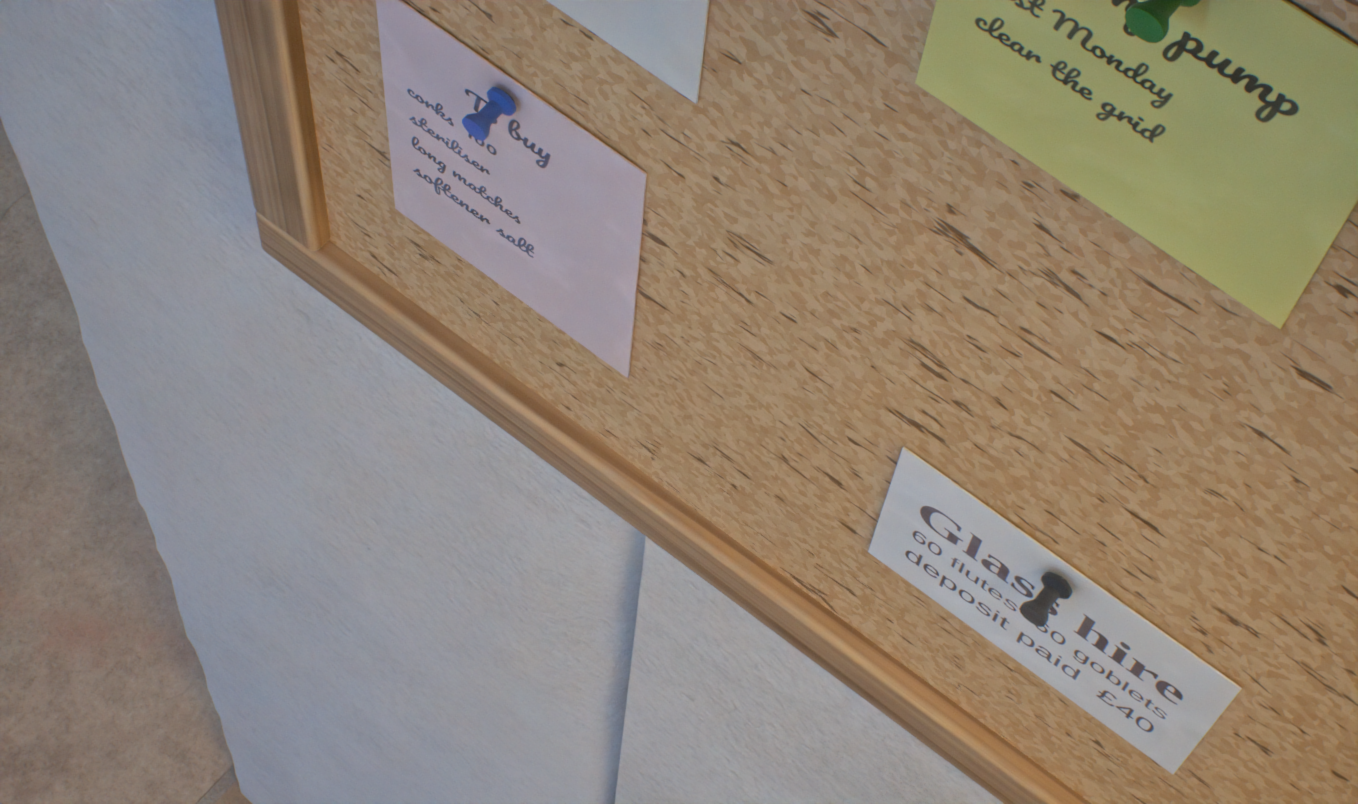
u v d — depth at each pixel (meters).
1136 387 0.569
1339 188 0.466
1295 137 0.463
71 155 1.023
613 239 0.690
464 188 0.731
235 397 1.127
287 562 1.293
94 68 0.927
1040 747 0.764
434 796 1.482
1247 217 0.491
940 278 0.591
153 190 0.985
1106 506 0.621
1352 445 0.529
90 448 2.063
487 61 0.660
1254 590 0.604
